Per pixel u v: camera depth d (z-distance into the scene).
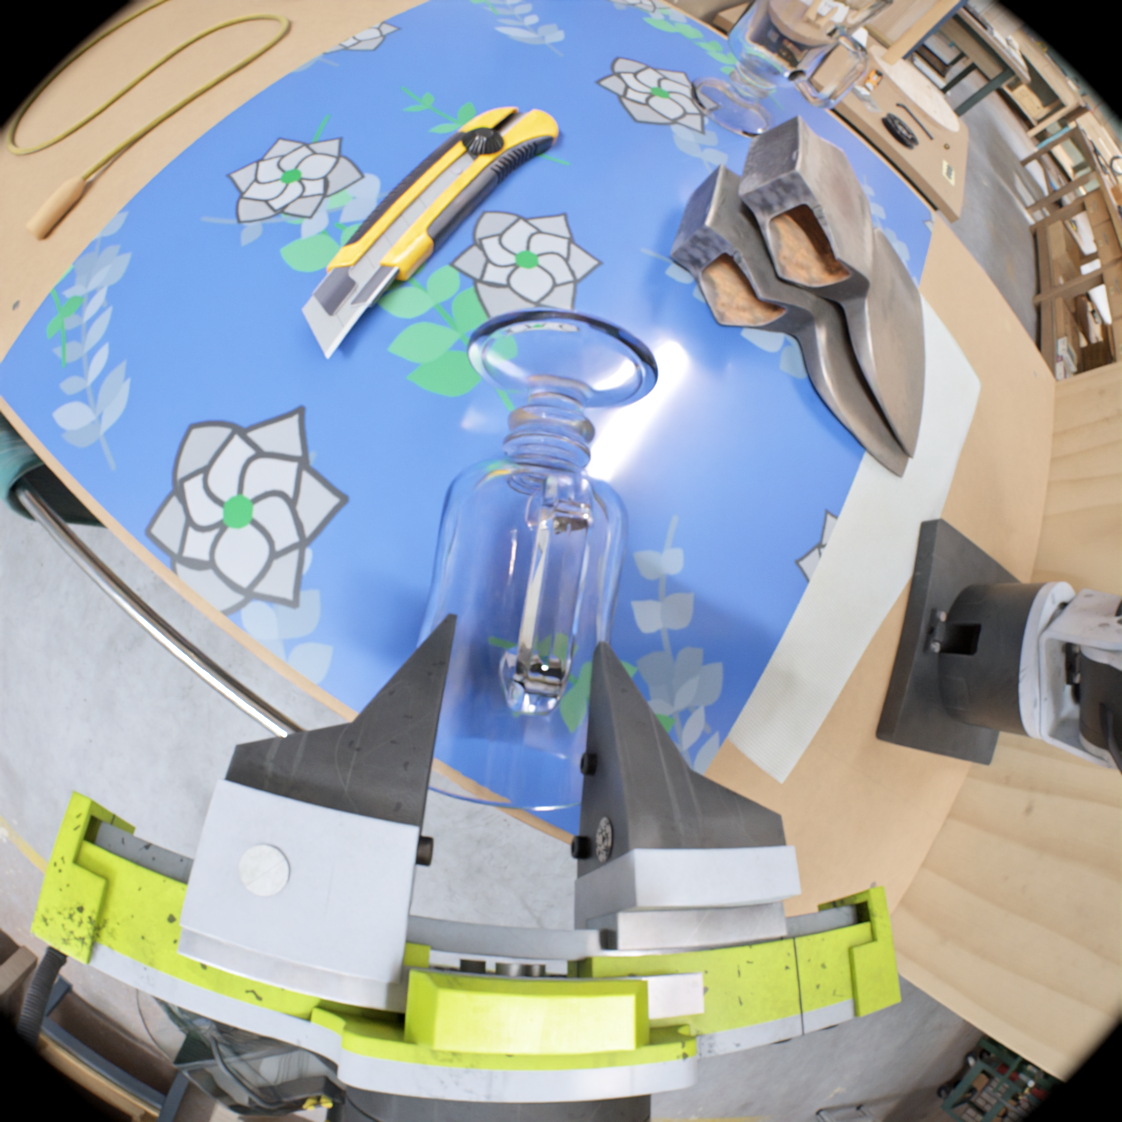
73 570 0.773
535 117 0.204
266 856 0.065
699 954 0.080
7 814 0.661
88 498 0.163
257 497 0.182
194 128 0.171
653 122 0.237
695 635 0.225
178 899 0.061
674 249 0.219
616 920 0.082
